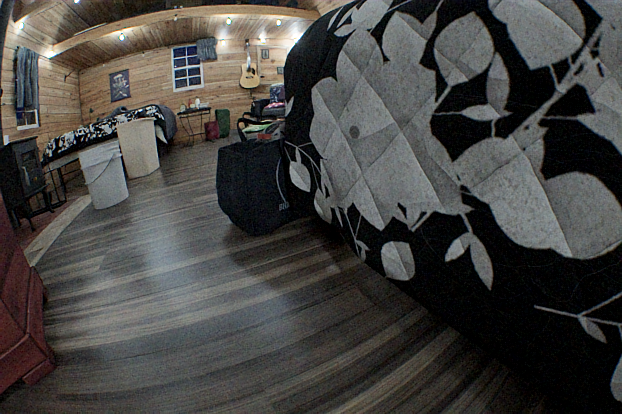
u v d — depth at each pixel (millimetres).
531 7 83
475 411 207
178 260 602
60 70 1662
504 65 135
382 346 355
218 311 438
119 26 1749
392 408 248
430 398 250
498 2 107
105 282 481
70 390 175
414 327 383
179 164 1971
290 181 629
